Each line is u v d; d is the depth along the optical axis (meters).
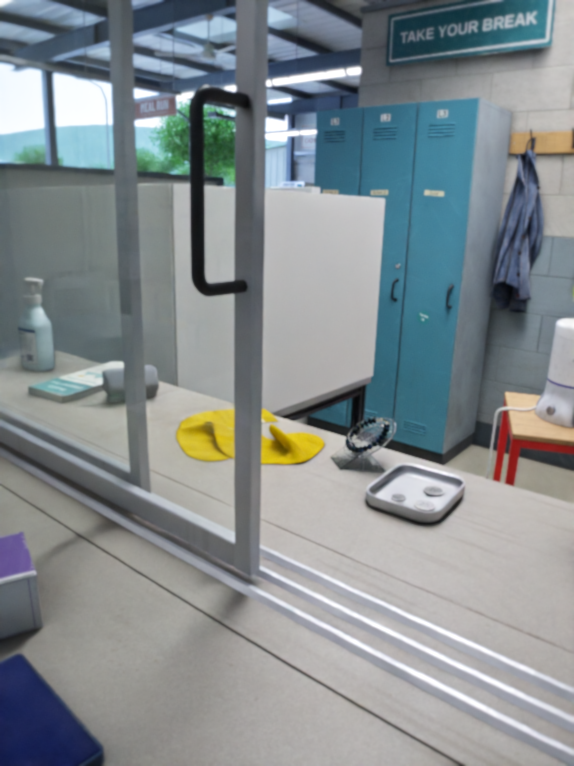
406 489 0.688
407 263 2.902
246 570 0.506
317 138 3.066
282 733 0.360
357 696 0.390
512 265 2.852
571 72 2.642
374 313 1.885
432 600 0.493
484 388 3.259
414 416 3.065
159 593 0.492
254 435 0.469
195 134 0.369
